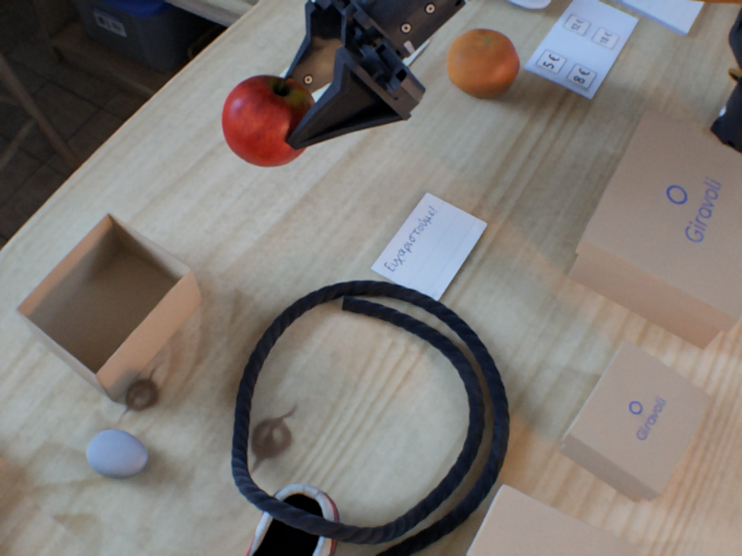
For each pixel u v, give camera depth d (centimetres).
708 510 46.4
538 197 59.2
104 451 45.7
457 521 45.0
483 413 48.8
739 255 50.2
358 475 47.4
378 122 48.8
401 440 48.7
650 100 65.7
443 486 46.1
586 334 53.1
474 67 60.9
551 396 50.5
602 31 70.0
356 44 50.7
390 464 47.8
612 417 45.4
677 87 66.8
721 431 49.3
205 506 45.9
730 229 51.4
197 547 44.5
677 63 68.7
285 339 52.1
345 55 45.1
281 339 52.1
